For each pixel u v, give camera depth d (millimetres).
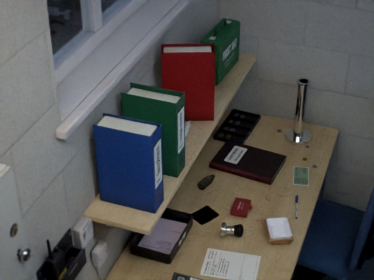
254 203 2808
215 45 2730
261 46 3240
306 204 2802
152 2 2626
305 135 3202
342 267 2870
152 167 2051
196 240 2620
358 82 3160
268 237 2634
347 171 3455
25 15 1608
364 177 3438
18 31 1594
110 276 2456
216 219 2724
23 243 1670
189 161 2394
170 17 2505
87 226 2143
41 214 1890
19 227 1636
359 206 3548
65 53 2144
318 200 3246
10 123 1643
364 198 3509
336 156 3429
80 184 2103
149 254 2514
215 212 2754
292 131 3231
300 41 3152
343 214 3150
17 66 1622
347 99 3230
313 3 3025
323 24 3064
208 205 2798
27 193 1791
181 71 2488
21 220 1640
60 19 3604
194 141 2498
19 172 1730
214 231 2664
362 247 2754
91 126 2099
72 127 1898
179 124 2215
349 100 3229
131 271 2478
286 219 2649
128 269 2487
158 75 2584
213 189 2887
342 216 3136
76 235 2109
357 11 2971
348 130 3322
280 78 3299
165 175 2325
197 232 2659
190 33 2855
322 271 2881
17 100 1653
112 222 2125
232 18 3212
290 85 3300
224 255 2548
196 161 3056
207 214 2742
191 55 2452
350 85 3184
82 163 2088
